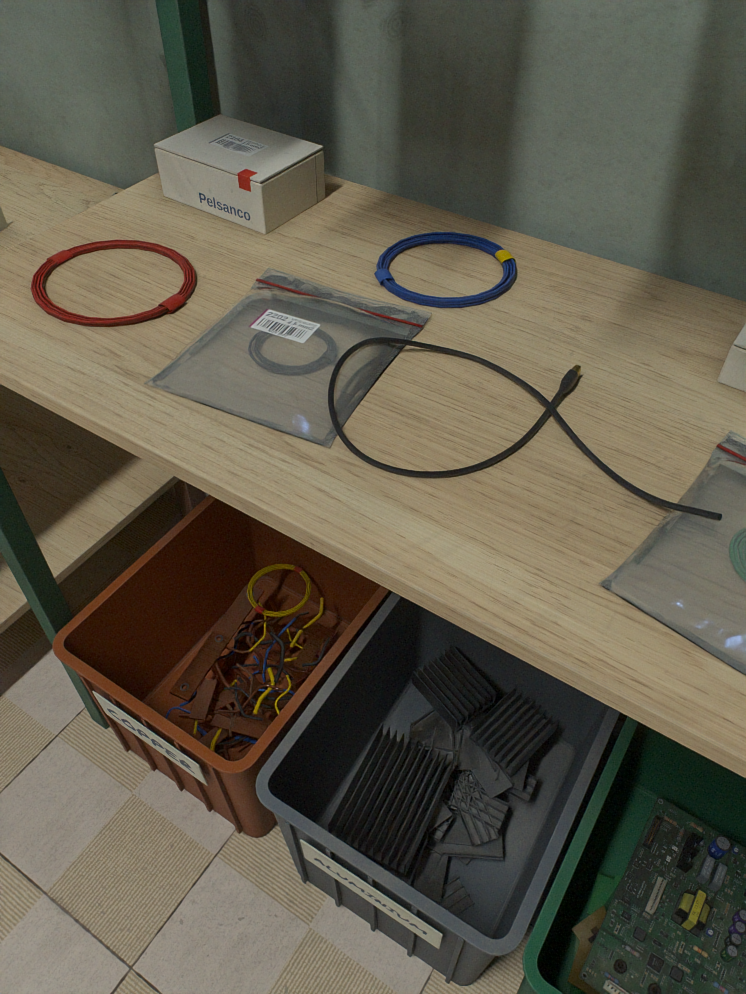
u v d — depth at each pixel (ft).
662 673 1.274
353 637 3.051
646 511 1.525
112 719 3.324
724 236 2.030
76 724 3.713
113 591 3.177
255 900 3.185
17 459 4.232
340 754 3.244
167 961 3.029
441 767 3.062
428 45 2.153
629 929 2.764
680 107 1.899
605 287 2.094
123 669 3.434
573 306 2.028
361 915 3.085
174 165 2.318
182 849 3.321
